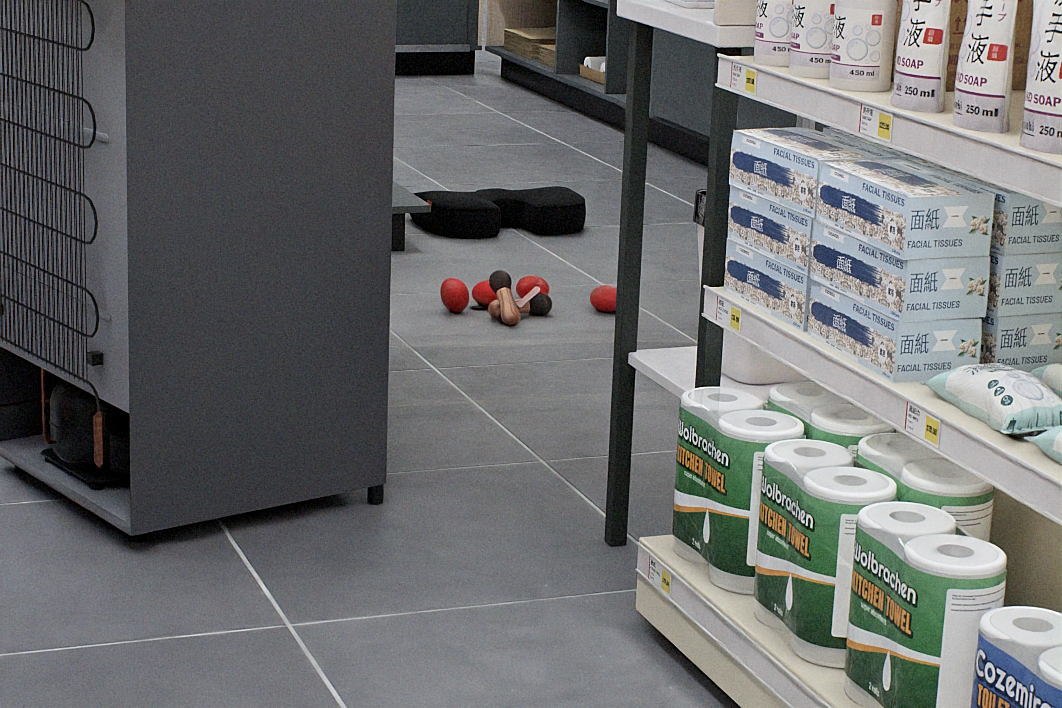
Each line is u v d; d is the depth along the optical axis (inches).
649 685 116.26
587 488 147.23
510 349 180.92
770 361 126.93
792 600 106.66
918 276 101.12
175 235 128.38
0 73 134.74
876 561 98.67
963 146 93.99
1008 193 101.72
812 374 108.28
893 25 105.27
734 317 116.09
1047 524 110.52
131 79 124.25
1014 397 94.79
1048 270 103.57
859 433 113.66
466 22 330.02
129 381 128.75
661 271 210.63
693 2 123.61
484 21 402.11
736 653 111.03
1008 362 104.08
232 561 131.60
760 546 109.94
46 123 132.78
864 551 99.60
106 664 116.25
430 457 152.43
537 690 115.10
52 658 116.74
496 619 124.33
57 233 131.39
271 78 129.94
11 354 146.76
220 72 127.71
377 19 133.62
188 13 125.52
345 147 134.35
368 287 137.88
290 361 135.51
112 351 129.93
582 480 148.82
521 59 318.96
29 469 141.53
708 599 113.97
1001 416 94.53
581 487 147.39
